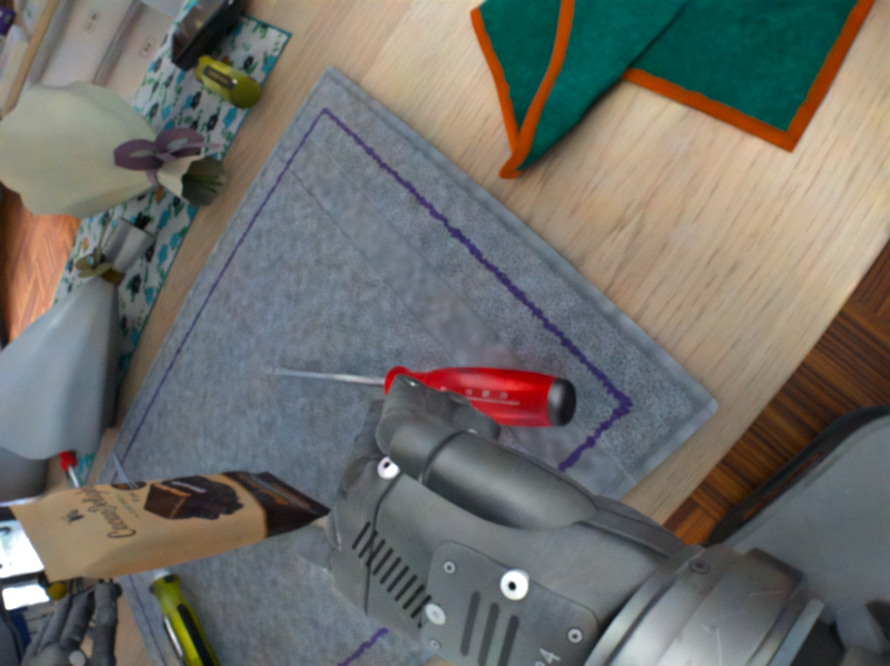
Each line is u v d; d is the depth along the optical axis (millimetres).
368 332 329
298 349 364
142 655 471
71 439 446
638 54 245
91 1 1272
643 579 95
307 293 365
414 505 118
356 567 128
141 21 1416
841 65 197
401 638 292
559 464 253
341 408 335
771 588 79
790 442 772
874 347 713
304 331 362
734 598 78
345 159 359
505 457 117
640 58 251
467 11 319
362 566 127
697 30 233
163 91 560
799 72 206
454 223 302
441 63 326
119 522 225
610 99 260
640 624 83
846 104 196
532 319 269
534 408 234
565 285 261
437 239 307
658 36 245
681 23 238
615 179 256
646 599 88
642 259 245
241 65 464
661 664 74
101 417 475
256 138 432
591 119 265
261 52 447
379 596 124
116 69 1459
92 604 301
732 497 812
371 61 363
